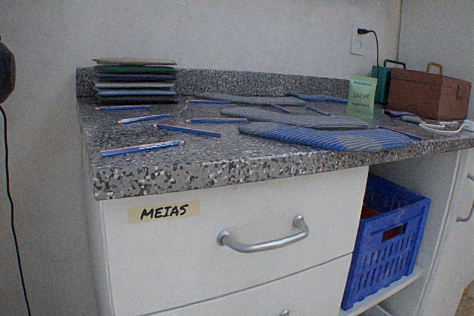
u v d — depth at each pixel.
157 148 0.398
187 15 0.915
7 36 0.691
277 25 1.066
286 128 0.513
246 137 0.489
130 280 0.384
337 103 1.058
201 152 0.397
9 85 0.484
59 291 0.907
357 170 0.541
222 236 0.430
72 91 0.811
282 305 0.533
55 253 0.879
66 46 0.775
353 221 0.571
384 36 1.338
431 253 0.869
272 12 1.045
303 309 0.565
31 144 0.785
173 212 0.392
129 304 0.391
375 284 0.779
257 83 1.046
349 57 1.259
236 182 0.390
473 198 0.890
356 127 0.631
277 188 0.462
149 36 0.878
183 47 0.933
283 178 0.463
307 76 1.137
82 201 0.890
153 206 0.377
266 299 0.509
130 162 0.341
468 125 0.796
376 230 0.712
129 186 0.327
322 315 0.602
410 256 0.843
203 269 0.434
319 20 1.145
